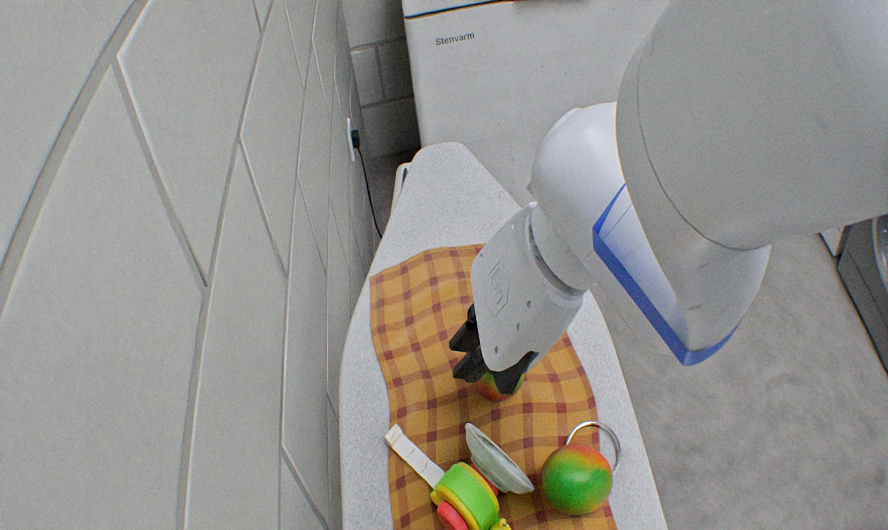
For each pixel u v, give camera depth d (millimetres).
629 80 208
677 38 154
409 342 777
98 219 328
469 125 1773
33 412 231
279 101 911
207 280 521
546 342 504
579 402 696
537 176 353
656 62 174
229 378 547
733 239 182
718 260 223
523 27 1592
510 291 507
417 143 2491
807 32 93
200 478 437
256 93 772
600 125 336
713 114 141
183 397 433
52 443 244
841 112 94
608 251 323
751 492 1450
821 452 1467
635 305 347
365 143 2357
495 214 903
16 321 227
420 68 1630
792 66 101
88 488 272
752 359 1705
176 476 394
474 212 911
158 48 441
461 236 884
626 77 214
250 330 636
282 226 845
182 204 478
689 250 215
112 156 353
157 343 400
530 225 492
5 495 194
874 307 1610
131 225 377
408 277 847
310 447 823
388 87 2303
